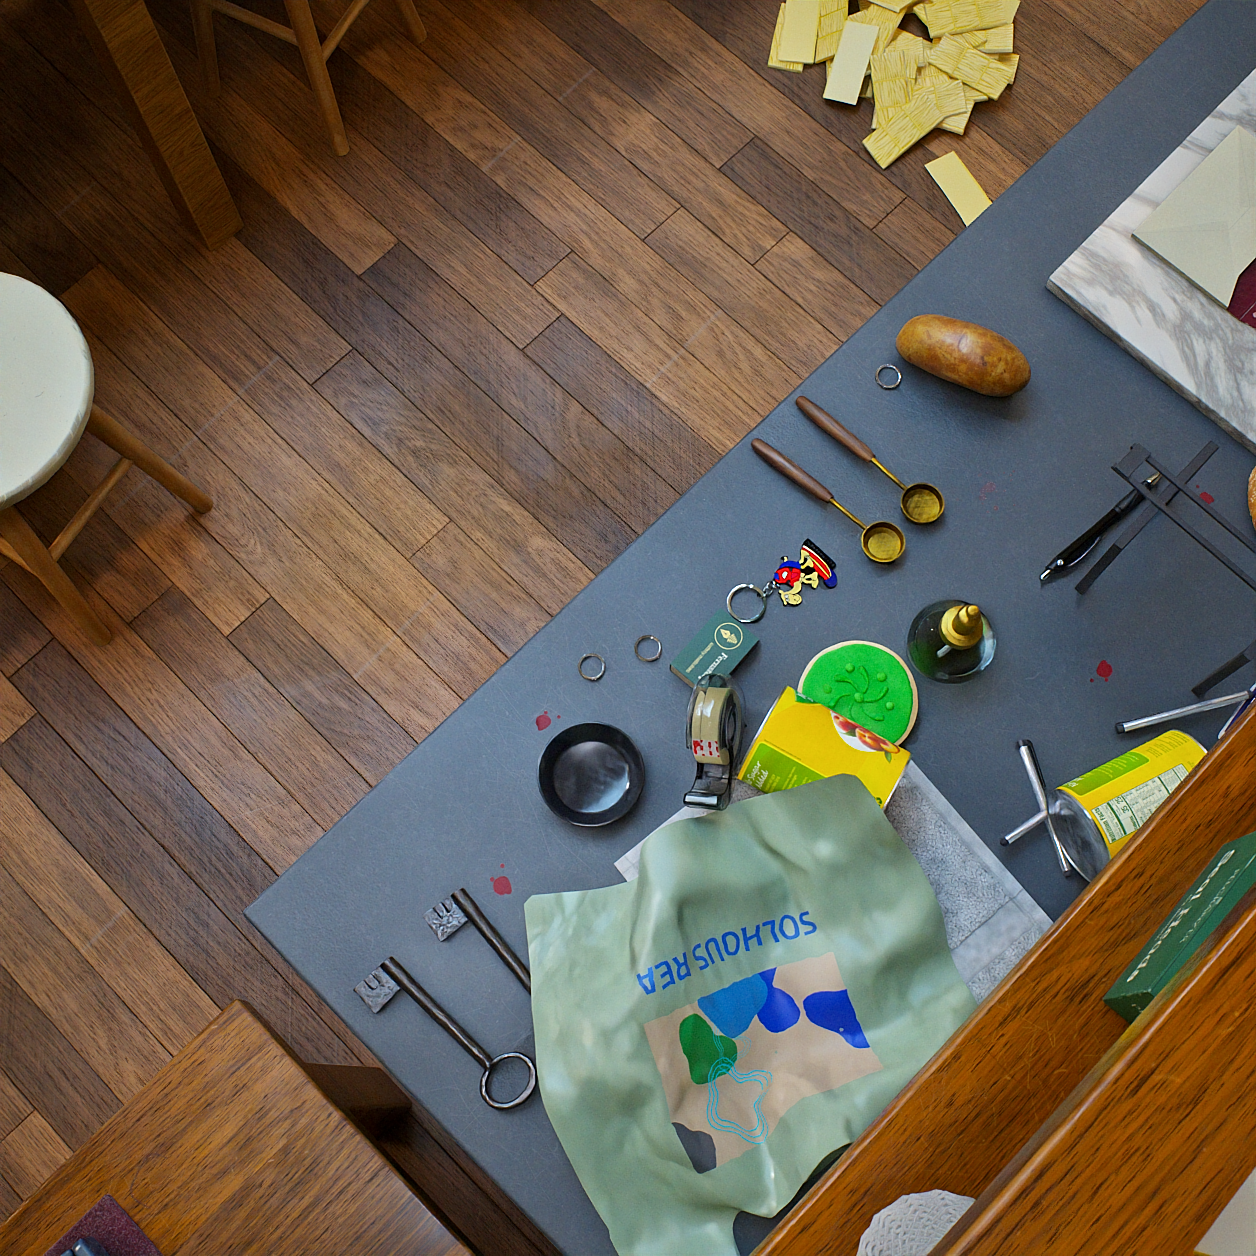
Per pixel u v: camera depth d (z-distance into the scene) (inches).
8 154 91.96
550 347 88.13
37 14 94.88
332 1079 61.33
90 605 83.78
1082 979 28.78
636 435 86.55
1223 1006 17.16
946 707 45.65
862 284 89.23
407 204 90.82
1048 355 48.93
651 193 90.99
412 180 91.32
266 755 81.37
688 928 42.25
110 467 86.07
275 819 80.40
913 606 46.54
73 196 91.09
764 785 42.87
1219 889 26.98
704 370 87.69
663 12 94.68
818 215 90.54
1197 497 42.99
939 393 48.55
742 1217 41.59
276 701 82.21
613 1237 41.05
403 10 90.85
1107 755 45.22
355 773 81.08
